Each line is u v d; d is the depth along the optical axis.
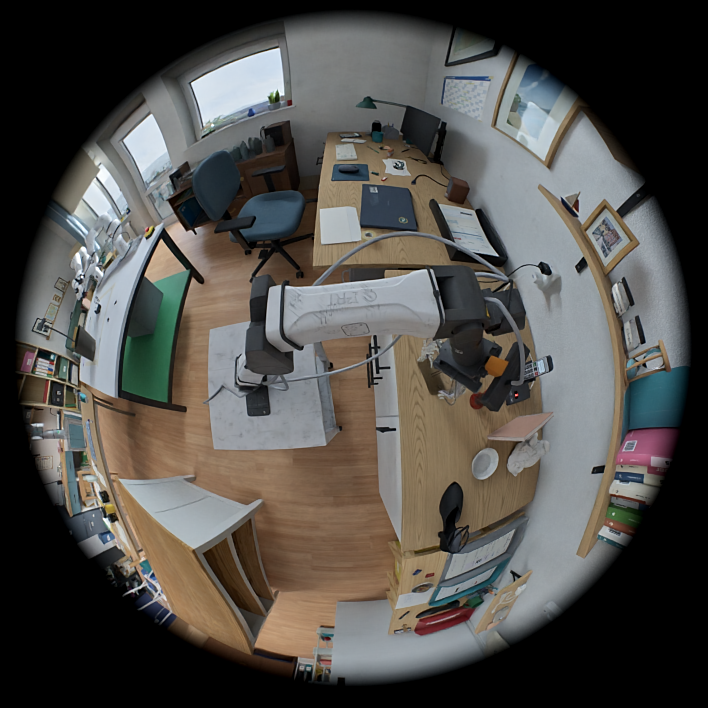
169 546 0.222
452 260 0.760
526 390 0.582
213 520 0.628
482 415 0.580
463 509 0.492
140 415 1.213
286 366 0.284
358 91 0.693
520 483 0.499
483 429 0.568
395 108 0.915
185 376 1.339
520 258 0.674
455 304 0.219
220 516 0.702
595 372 0.310
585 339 0.370
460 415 0.582
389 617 0.387
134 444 1.110
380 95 0.741
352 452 1.229
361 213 0.805
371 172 0.933
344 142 1.112
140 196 0.981
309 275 1.570
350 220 0.810
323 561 0.969
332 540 1.039
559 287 0.479
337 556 0.990
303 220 1.751
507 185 0.578
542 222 0.467
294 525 1.067
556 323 0.523
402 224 0.789
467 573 0.369
